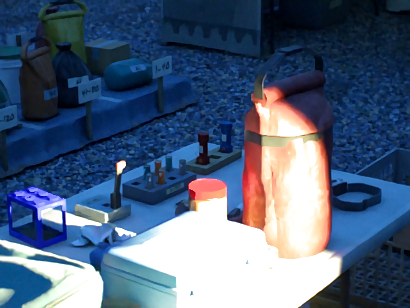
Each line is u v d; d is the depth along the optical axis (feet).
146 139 18.423
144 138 18.566
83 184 16.372
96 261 7.582
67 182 16.391
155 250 6.931
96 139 18.261
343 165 17.105
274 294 7.259
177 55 24.445
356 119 19.566
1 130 16.370
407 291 10.519
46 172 16.863
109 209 8.490
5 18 28.436
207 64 23.496
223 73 22.795
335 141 18.296
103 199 8.701
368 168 11.132
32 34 26.608
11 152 16.798
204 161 9.575
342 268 7.878
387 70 22.997
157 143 18.254
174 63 23.659
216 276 6.822
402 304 10.230
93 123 18.331
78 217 8.595
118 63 19.653
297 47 7.637
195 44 24.773
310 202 7.671
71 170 16.977
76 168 17.093
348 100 20.747
